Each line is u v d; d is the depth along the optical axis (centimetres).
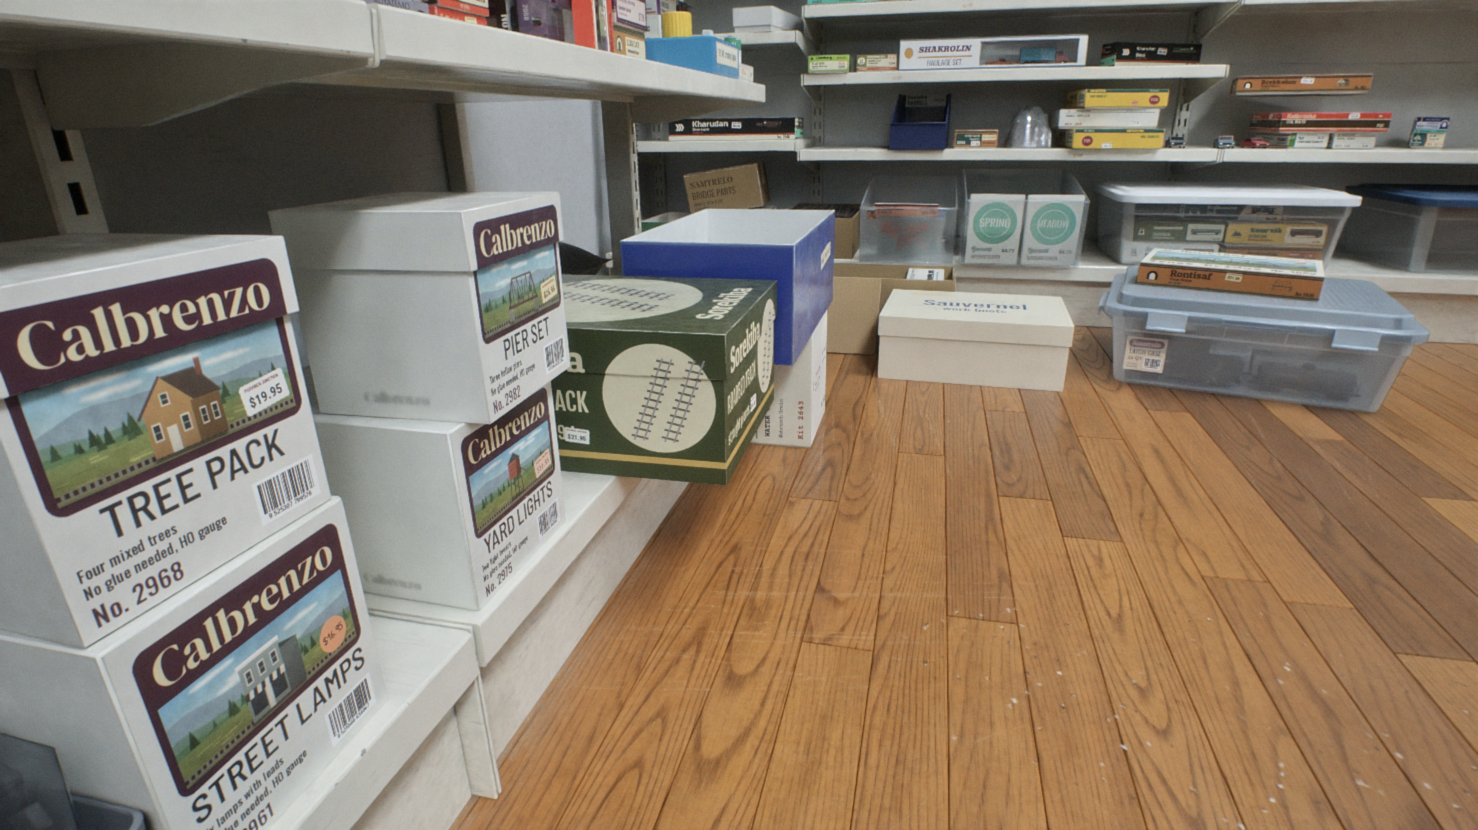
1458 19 151.3
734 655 59.9
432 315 39.6
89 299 22.7
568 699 55.5
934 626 62.9
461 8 62.6
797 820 45.5
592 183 169.8
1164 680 56.2
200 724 27.0
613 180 112.5
